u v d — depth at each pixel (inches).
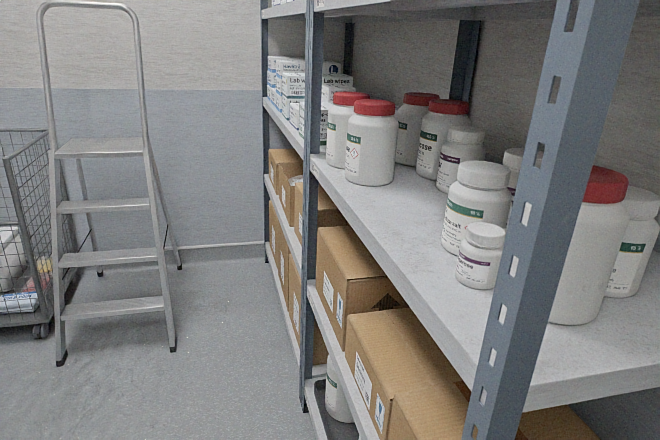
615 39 12.06
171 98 83.80
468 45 47.71
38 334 72.19
